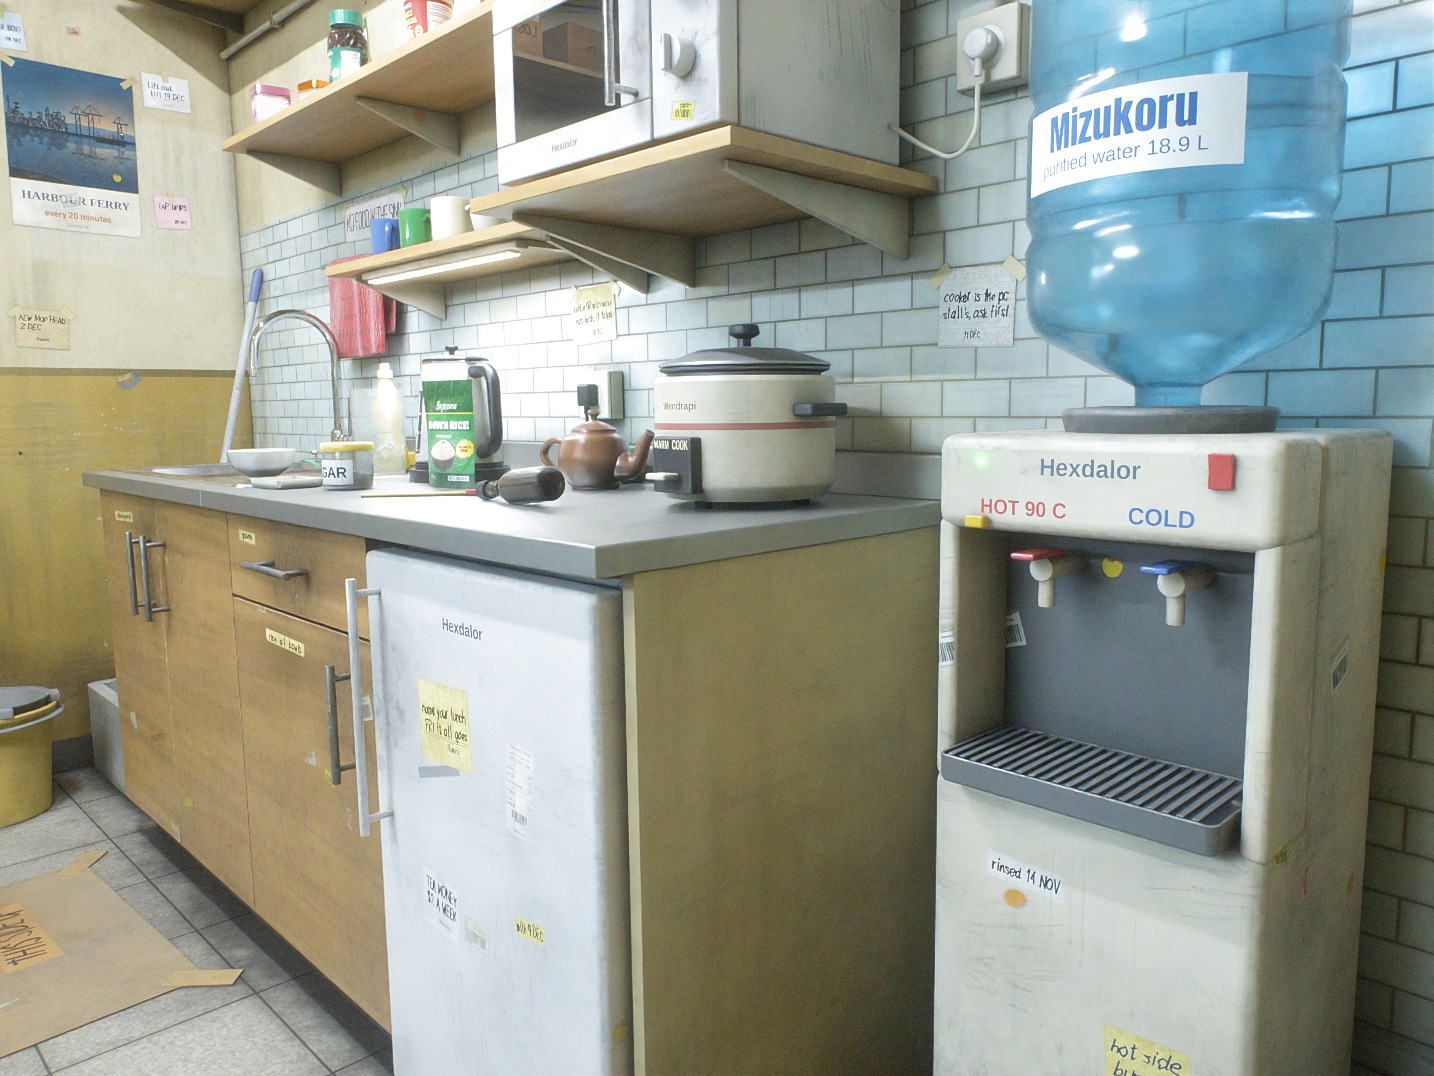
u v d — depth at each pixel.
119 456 2.879
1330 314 1.034
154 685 2.157
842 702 1.256
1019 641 1.059
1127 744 0.986
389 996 1.464
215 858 1.973
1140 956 0.893
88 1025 1.666
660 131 1.183
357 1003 1.548
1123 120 0.857
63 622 2.816
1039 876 0.956
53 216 2.724
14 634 2.740
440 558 1.277
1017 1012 0.988
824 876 1.258
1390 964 1.051
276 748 1.688
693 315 1.695
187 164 2.940
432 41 1.705
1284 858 0.848
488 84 1.935
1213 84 0.825
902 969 1.394
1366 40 0.991
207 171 2.977
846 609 1.247
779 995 1.217
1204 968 0.854
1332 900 0.958
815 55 1.211
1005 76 1.220
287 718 1.641
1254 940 0.827
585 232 1.523
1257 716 0.809
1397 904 1.041
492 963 1.222
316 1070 1.546
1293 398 1.066
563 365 1.964
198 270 2.982
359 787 1.342
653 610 1.031
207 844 2.000
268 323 2.339
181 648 2.001
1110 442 0.873
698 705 1.086
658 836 1.061
